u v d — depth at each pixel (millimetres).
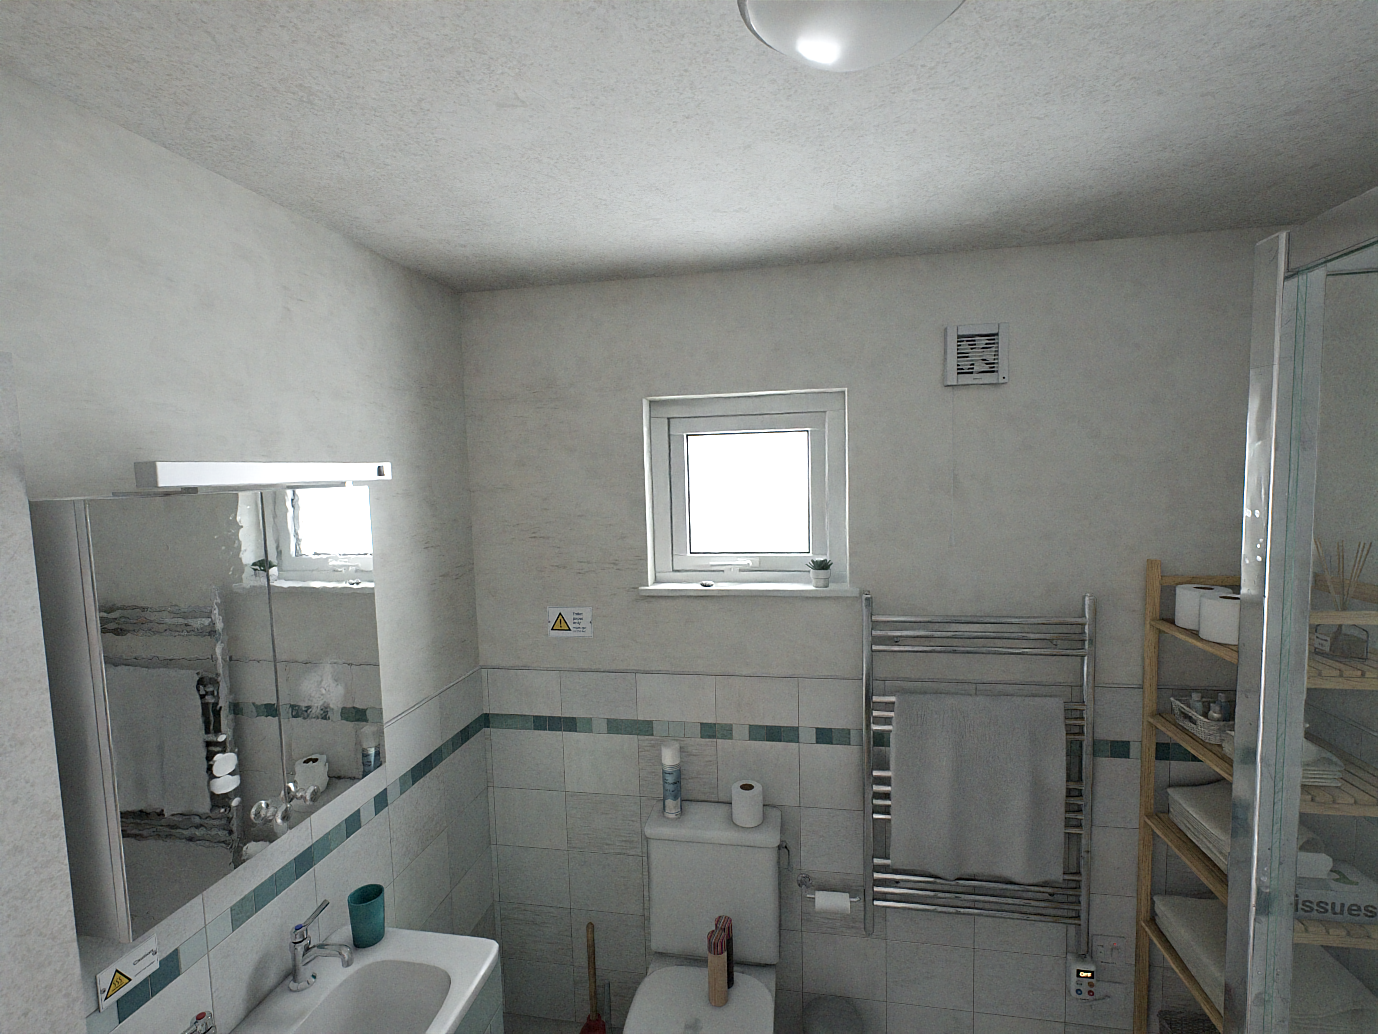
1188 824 1631
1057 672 1792
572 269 1803
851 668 1891
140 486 840
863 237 1613
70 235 946
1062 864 1737
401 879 1676
